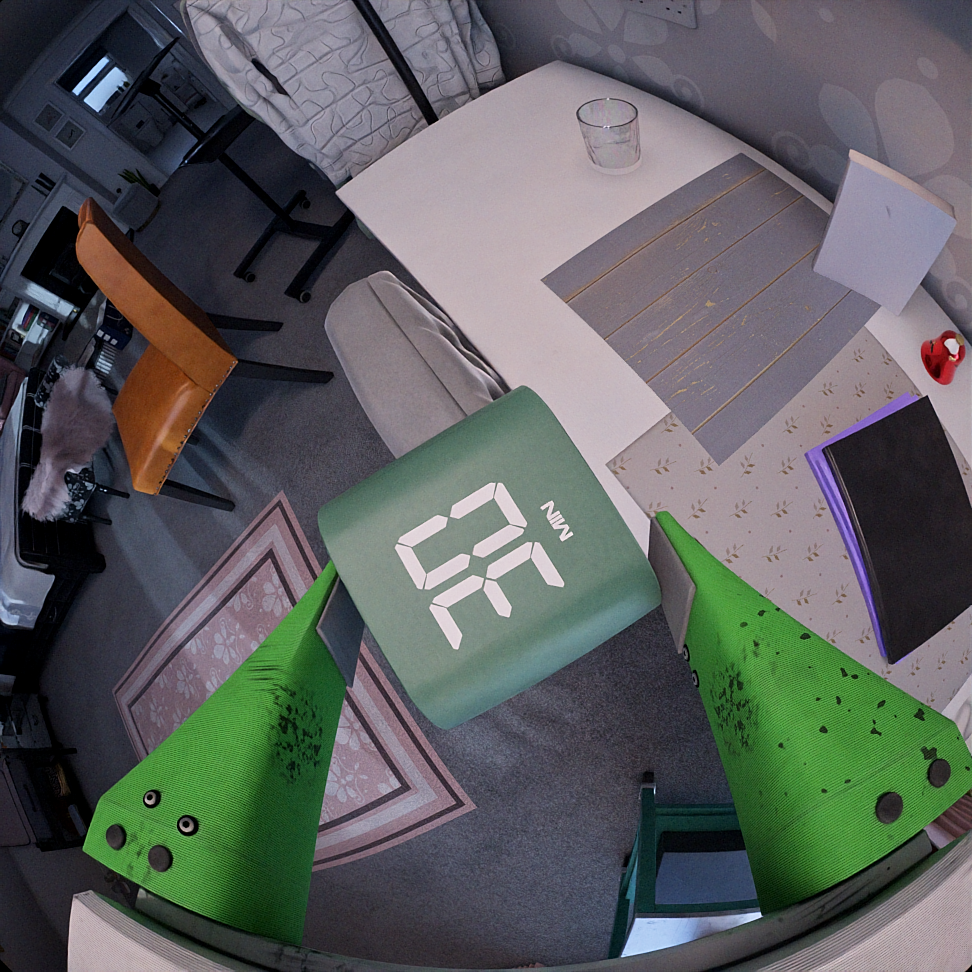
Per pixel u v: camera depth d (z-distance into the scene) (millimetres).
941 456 310
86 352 2186
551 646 88
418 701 86
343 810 1189
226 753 53
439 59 685
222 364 1197
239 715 60
